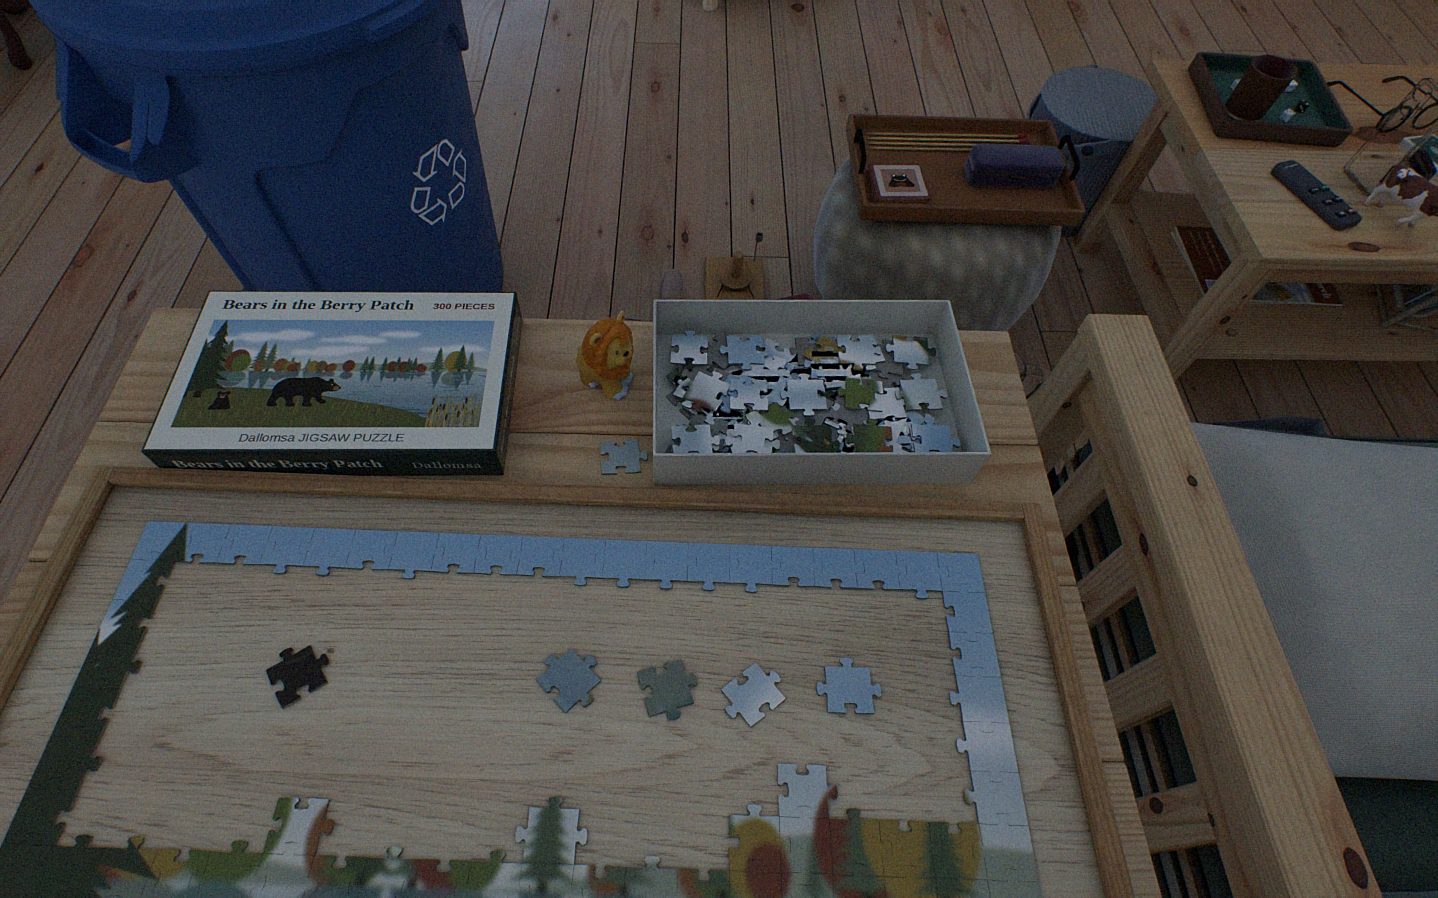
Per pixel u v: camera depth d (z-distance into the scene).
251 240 1.275
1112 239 1.852
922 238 1.401
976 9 2.390
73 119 1.065
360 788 0.496
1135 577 0.786
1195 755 0.689
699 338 0.693
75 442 1.475
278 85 1.016
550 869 0.472
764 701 0.530
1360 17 2.423
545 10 2.324
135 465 0.626
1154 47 2.302
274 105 1.037
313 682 0.529
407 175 1.240
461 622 0.556
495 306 0.677
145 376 0.674
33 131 1.961
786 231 1.838
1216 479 0.908
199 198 1.242
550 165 1.944
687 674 0.540
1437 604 0.765
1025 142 1.502
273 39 0.965
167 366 0.681
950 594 0.575
